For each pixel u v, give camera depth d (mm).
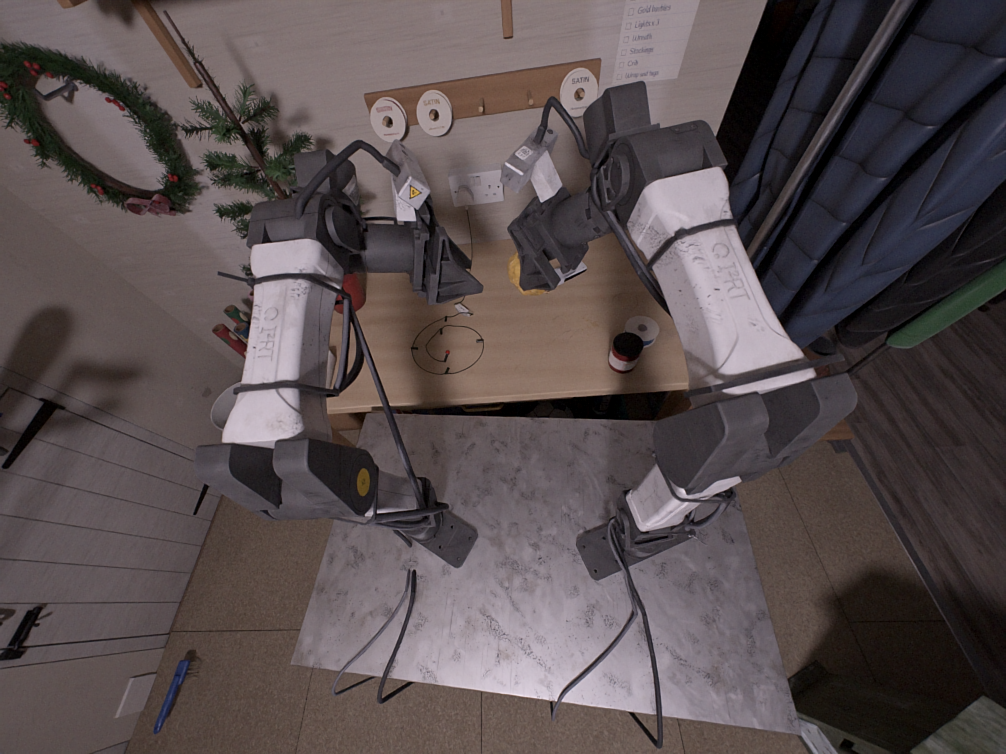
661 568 591
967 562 1169
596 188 358
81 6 686
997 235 556
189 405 1465
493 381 858
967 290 667
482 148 914
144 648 1236
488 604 592
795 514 1299
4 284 961
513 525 653
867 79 571
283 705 1175
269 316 291
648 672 524
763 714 487
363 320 1018
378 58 759
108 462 1170
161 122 810
